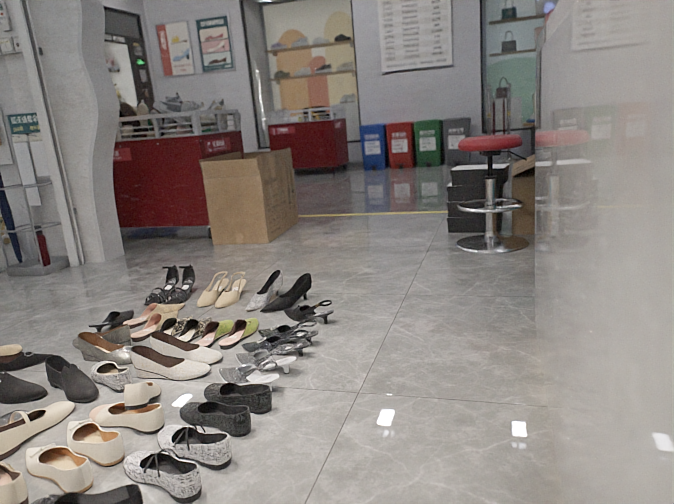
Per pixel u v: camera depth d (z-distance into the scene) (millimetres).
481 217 3124
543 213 1237
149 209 3656
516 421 1283
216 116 3661
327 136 6822
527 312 1925
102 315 2289
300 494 1099
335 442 1261
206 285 2587
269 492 1113
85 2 2876
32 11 2940
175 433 1342
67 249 3162
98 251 3235
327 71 7790
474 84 6791
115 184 3681
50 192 3221
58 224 3142
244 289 2473
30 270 3051
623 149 419
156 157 3537
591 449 598
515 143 2627
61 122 3072
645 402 365
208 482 1161
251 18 7723
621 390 439
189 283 2477
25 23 2855
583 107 621
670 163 304
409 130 6776
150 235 3940
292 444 1268
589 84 578
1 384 1599
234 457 1239
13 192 3299
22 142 3112
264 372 1641
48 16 2921
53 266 3095
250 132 7804
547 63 1098
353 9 6969
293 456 1223
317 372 1611
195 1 7533
